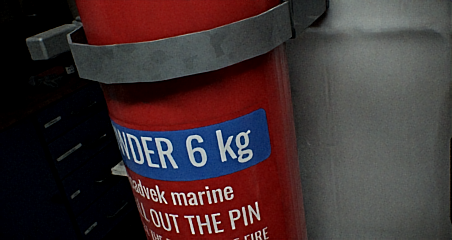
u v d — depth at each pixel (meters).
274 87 0.307
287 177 0.340
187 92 0.278
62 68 2.146
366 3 0.360
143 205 0.344
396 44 0.364
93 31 0.286
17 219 1.681
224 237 0.325
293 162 0.348
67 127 1.876
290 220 0.353
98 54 0.264
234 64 0.279
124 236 2.245
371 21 0.364
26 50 2.848
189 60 0.256
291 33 0.297
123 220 2.314
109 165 2.115
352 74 0.392
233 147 0.298
